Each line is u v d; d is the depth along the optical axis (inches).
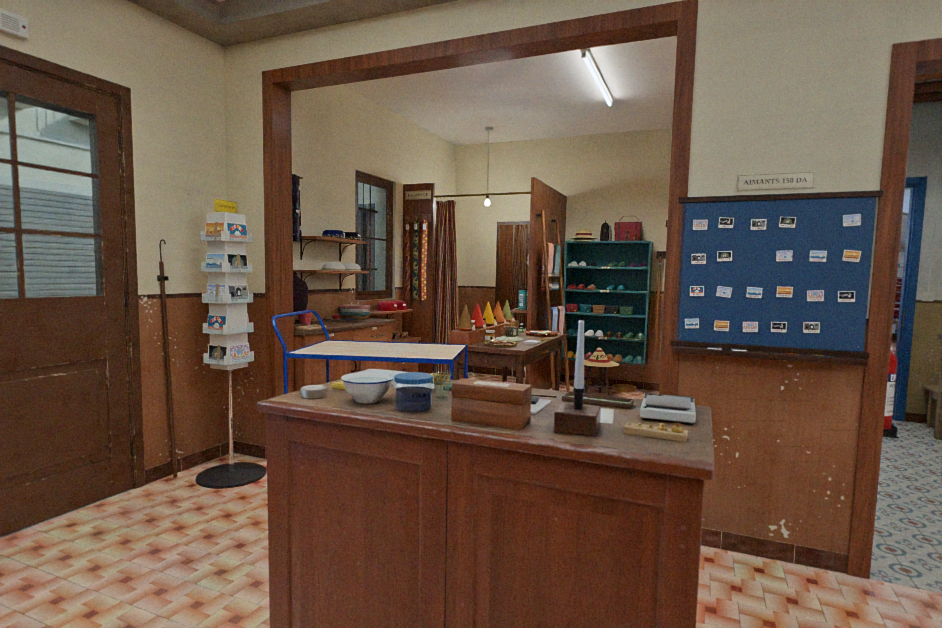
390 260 219.09
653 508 44.99
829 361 88.13
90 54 108.67
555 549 48.39
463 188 267.45
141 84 118.68
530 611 49.81
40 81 100.89
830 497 92.42
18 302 99.52
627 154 235.79
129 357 119.46
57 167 104.56
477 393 52.77
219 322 123.98
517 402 51.27
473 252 267.93
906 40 83.75
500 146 258.29
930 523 112.40
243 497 118.67
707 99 95.26
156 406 126.06
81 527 103.62
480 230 265.58
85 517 107.79
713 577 90.52
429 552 53.59
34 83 100.01
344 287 189.93
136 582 85.89
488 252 264.80
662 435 49.27
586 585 47.51
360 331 168.44
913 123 186.73
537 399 60.95
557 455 46.79
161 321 126.08
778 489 95.47
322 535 58.89
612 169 238.75
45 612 78.02
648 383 239.49
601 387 223.82
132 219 117.95
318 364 151.07
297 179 159.67
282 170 137.08
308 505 59.35
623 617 46.42
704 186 96.50
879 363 87.86
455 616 52.97
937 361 189.08
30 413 102.38
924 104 185.17
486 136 247.86
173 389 129.92
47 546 96.37
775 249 92.46
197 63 131.24
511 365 136.22
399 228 221.95
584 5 102.27
